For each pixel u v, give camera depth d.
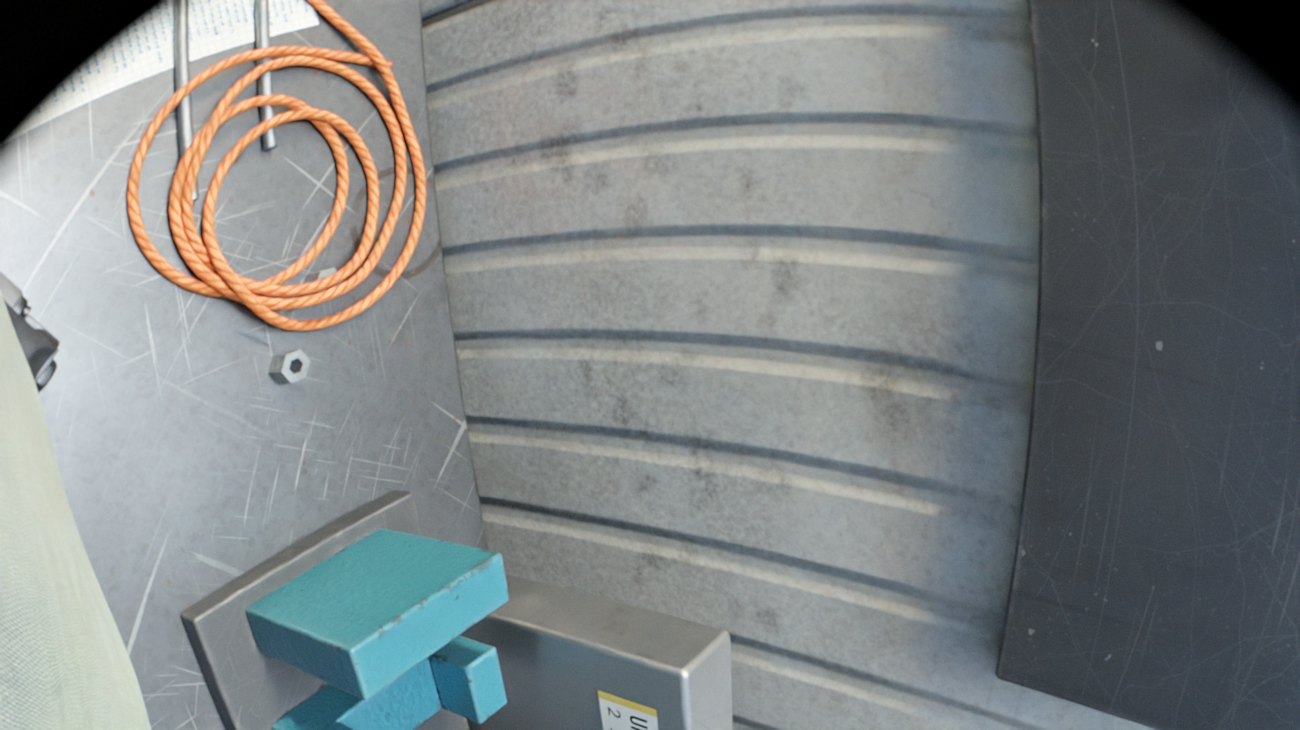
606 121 0.340
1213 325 0.241
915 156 0.280
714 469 0.445
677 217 0.360
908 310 0.331
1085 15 0.181
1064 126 0.225
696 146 0.328
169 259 0.279
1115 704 0.369
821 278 0.344
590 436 0.478
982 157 0.263
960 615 0.410
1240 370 0.244
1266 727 0.320
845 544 0.426
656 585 0.519
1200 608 0.315
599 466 0.488
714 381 0.411
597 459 0.486
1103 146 0.221
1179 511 0.298
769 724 0.532
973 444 0.353
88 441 0.284
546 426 0.492
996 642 0.406
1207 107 0.180
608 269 0.400
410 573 0.387
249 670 0.393
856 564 0.429
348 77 0.301
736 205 0.340
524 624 0.479
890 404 0.365
